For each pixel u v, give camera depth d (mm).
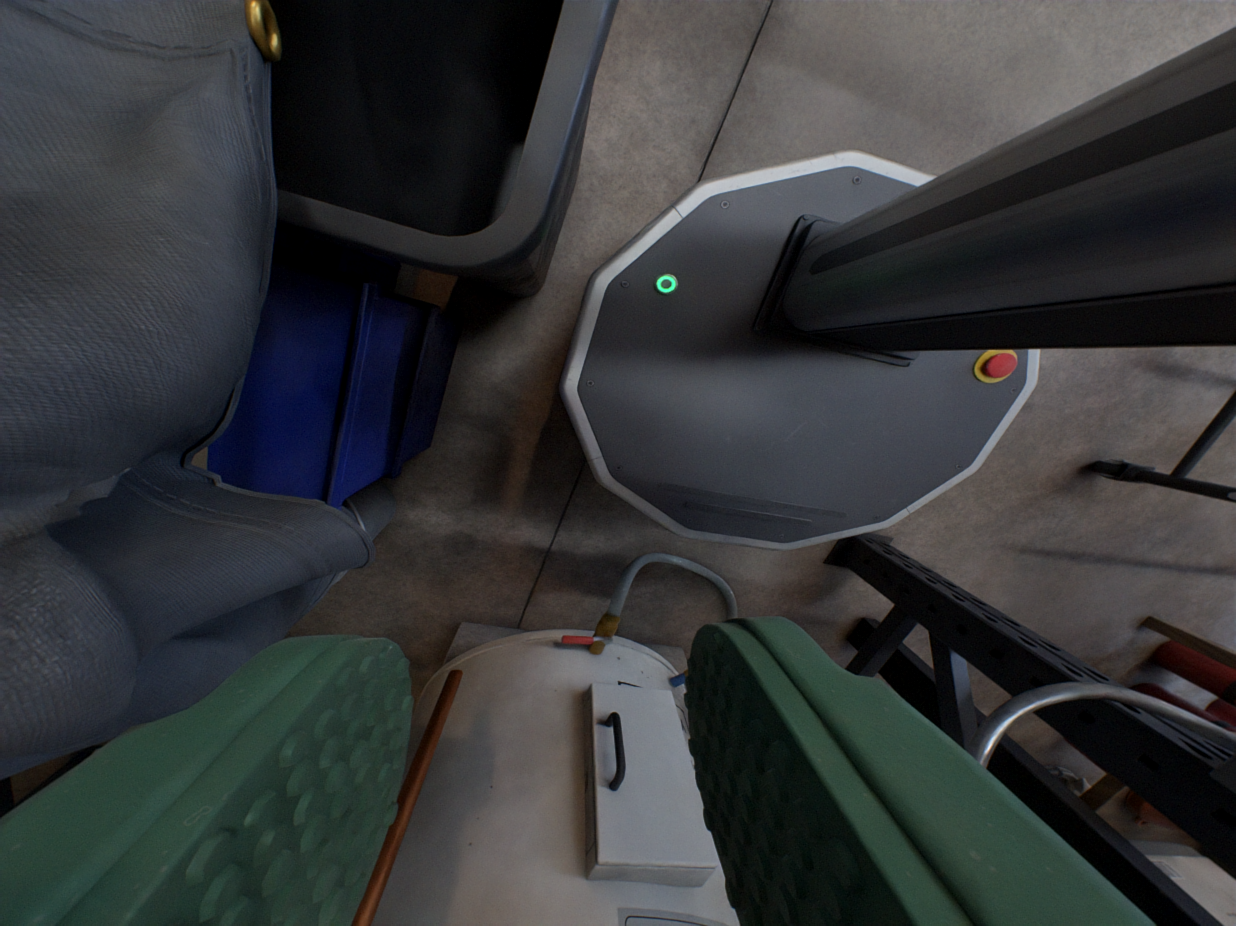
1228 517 922
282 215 202
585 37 187
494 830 422
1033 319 221
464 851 408
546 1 333
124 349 123
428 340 483
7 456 112
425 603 809
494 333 632
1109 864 493
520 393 670
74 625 110
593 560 808
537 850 404
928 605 642
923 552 878
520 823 427
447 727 570
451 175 439
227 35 150
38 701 108
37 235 120
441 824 439
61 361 115
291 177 256
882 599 919
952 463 498
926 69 556
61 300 116
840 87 554
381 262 536
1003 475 821
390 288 596
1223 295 149
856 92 558
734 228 378
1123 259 152
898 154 591
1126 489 864
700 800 453
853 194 377
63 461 124
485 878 384
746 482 481
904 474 497
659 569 831
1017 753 614
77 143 132
